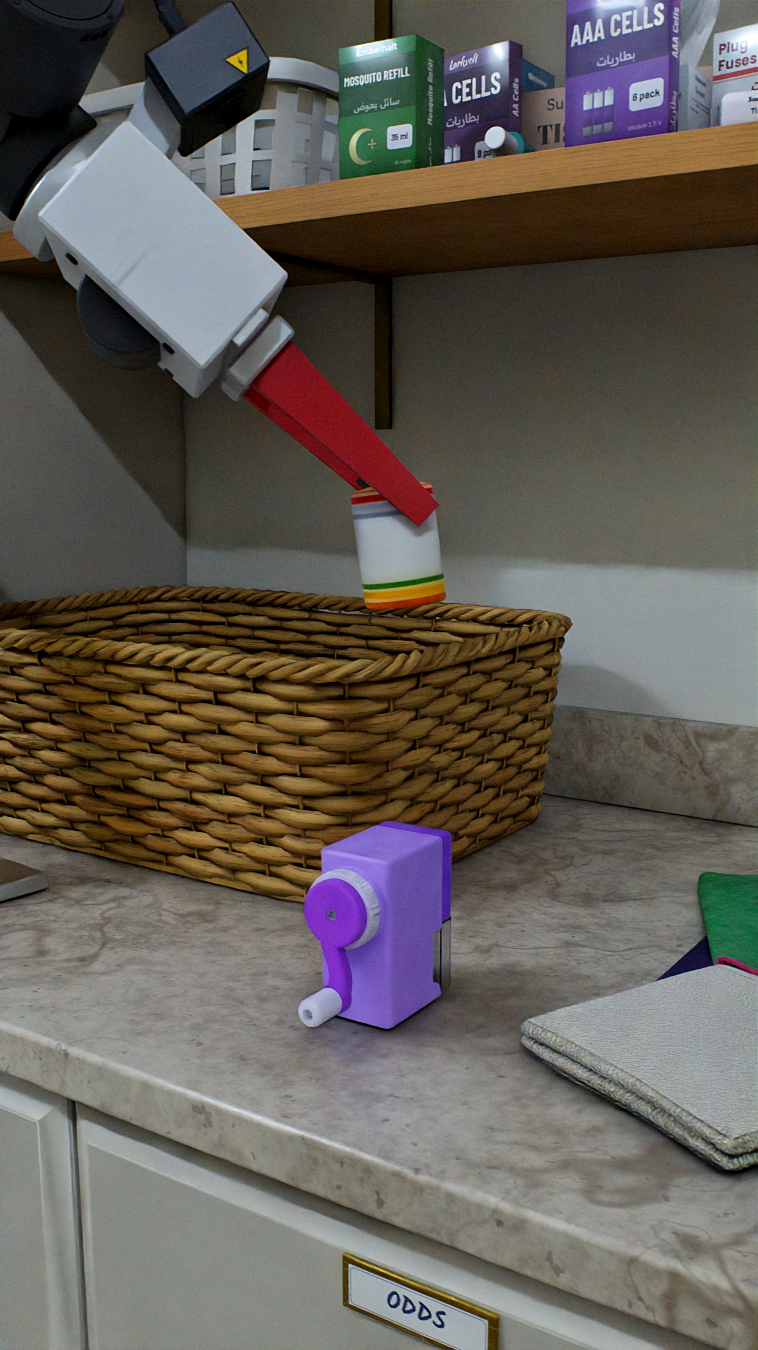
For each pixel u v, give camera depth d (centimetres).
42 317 115.8
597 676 110.9
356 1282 56.0
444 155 94.4
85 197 51.5
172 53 54.5
